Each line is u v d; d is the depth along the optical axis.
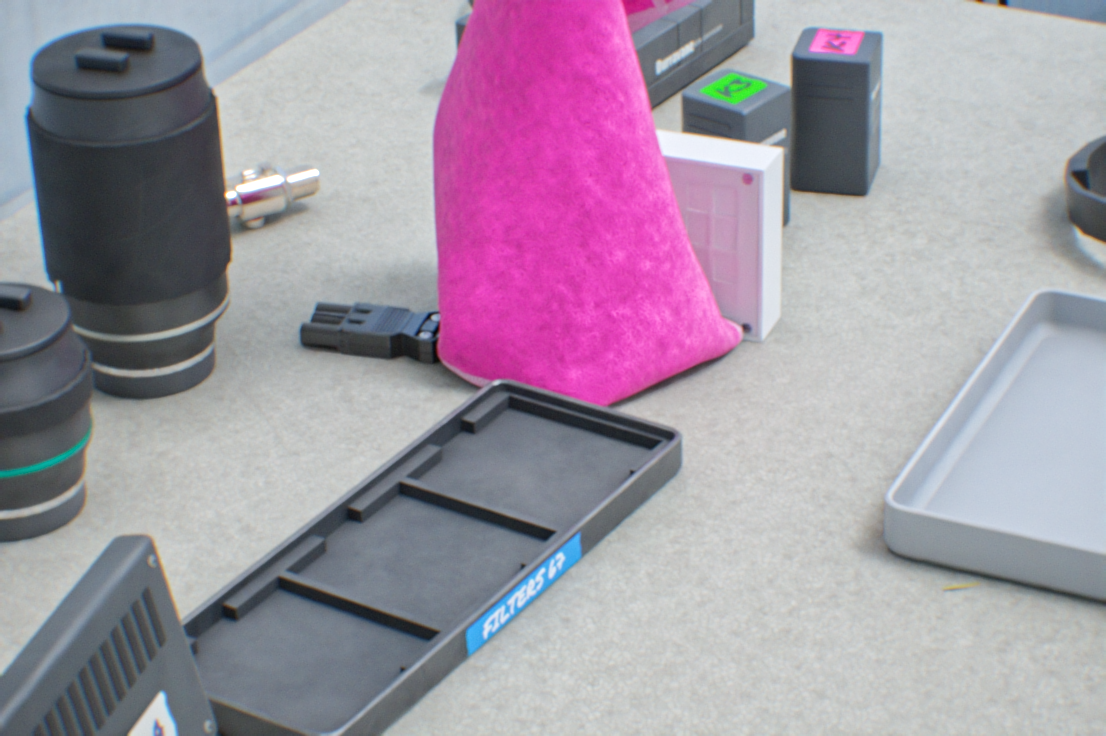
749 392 1.309
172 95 1.251
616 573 1.187
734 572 1.185
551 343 1.293
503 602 1.147
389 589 1.169
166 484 1.256
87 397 1.211
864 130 1.455
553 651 1.141
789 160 1.432
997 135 1.530
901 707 1.103
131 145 1.247
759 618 1.156
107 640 0.729
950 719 1.095
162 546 1.214
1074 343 1.328
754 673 1.124
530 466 1.246
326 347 1.352
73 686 0.713
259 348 1.357
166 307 1.290
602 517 1.200
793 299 1.382
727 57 1.627
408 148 1.538
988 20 1.661
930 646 1.136
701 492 1.238
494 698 1.115
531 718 1.104
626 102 1.267
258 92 1.605
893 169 1.499
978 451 1.250
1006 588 1.169
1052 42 1.632
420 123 1.564
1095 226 1.401
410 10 1.699
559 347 1.292
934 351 1.336
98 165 1.250
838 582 1.176
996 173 1.492
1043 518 1.203
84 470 1.235
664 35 1.556
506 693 1.118
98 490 1.254
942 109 1.560
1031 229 1.437
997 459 1.244
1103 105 1.558
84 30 1.295
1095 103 1.561
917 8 1.679
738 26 1.621
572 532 1.182
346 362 1.343
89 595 0.729
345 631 1.144
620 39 1.263
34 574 1.199
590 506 1.206
